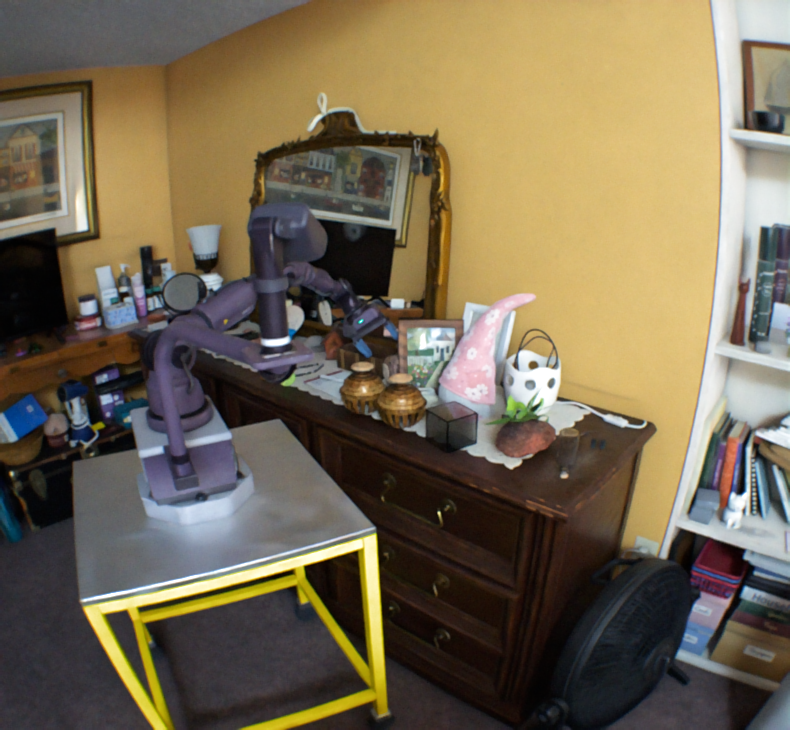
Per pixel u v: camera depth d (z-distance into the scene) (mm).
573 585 1208
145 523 997
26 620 1529
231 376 1644
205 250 2085
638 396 1308
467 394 1275
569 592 1203
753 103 1038
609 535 1307
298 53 1735
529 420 1166
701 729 1109
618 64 1071
